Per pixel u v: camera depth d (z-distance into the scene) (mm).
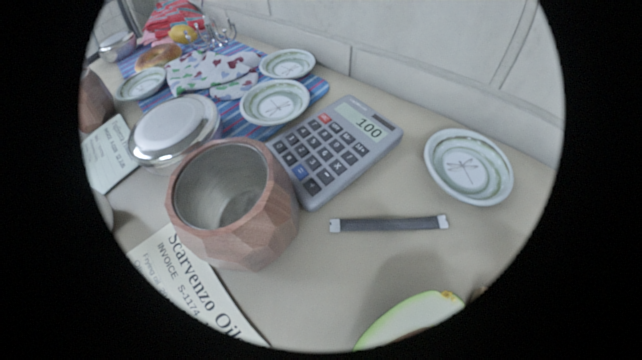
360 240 182
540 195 192
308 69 342
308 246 180
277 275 163
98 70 456
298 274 164
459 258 163
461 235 178
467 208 196
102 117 294
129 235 181
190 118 226
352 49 344
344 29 328
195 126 218
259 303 148
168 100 255
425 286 151
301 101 301
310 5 344
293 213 159
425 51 264
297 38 411
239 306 145
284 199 142
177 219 115
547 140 210
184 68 388
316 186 207
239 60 379
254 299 150
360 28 308
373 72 337
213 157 163
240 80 358
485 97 242
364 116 270
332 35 354
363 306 145
